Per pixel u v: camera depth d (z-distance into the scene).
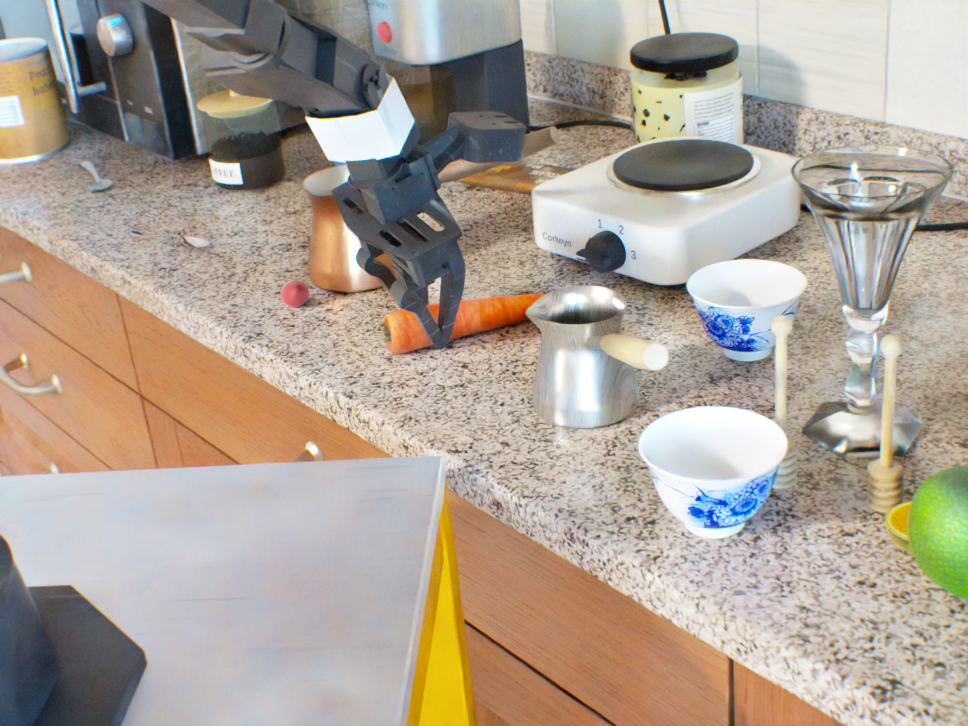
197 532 0.813
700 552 0.774
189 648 0.714
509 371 0.996
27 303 1.602
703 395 0.937
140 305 1.232
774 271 0.992
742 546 0.775
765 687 0.765
